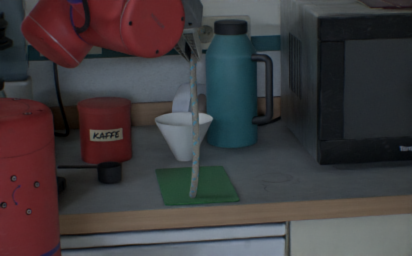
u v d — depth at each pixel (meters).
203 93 2.334
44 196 1.322
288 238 1.940
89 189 1.971
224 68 2.185
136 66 2.408
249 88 2.207
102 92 2.413
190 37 1.806
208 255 1.905
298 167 2.082
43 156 1.312
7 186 1.283
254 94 2.223
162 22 1.430
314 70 2.043
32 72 2.383
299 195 1.913
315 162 2.113
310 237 1.931
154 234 1.890
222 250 1.906
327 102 2.011
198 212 1.864
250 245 1.910
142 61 2.407
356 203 1.897
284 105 2.354
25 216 1.303
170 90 2.431
